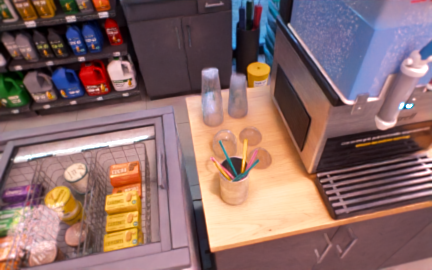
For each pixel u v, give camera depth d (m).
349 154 0.821
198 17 1.996
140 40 2.039
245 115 1.091
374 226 0.942
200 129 1.052
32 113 2.434
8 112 2.331
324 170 0.864
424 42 0.529
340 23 0.588
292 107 0.893
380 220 0.911
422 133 0.813
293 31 0.813
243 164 0.788
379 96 0.604
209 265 1.570
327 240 0.883
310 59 0.730
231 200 0.822
